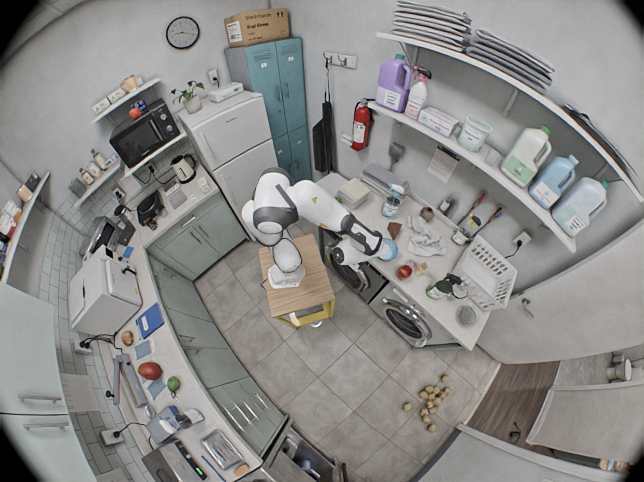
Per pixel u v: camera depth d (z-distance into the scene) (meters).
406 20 0.487
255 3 0.850
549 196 0.513
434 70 0.719
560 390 0.975
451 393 1.358
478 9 0.343
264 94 1.262
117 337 0.757
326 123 1.495
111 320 0.700
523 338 1.024
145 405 0.588
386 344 1.648
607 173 0.310
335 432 1.236
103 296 0.610
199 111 1.056
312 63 1.211
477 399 1.284
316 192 0.540
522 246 0.909
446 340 1.059
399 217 1.243
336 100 1.348
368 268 1.293
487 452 0.673
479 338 1.494
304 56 1.200
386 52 0.813
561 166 0.414
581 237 0.542
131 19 0.376
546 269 0.812
